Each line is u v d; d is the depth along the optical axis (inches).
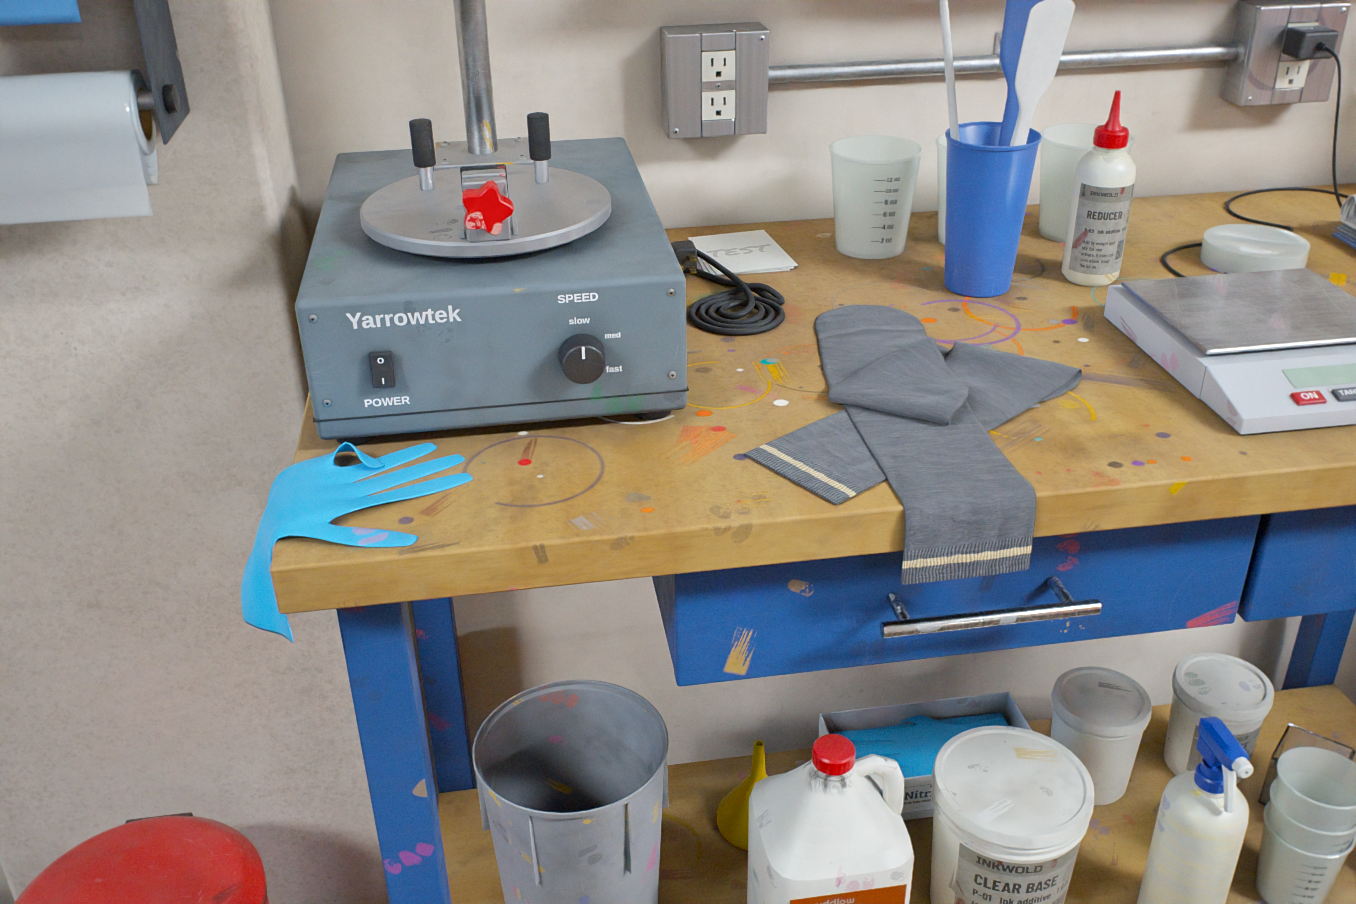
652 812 50.72
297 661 54.72
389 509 34.74
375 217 38.67
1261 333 40.29
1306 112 56.74
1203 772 51.35
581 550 33.52
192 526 50.77
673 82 49.92
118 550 50.77
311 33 48.60
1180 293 43.24
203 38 42.06
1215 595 39.97
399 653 36.13
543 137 40.54
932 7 51.84
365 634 35.63
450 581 33.35
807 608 37.66
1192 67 54.86
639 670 66.21
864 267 50.06
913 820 61.39
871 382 39.91
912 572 35.30
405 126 50.84
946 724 64.55
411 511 34.63
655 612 64.54
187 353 47.24
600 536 33.46
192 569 51.72
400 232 37.45
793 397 40.30
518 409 37.58
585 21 49.97
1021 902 52.64
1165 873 53.16
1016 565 35.80
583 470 36.45
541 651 64.61
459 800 62.96
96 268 45.18
